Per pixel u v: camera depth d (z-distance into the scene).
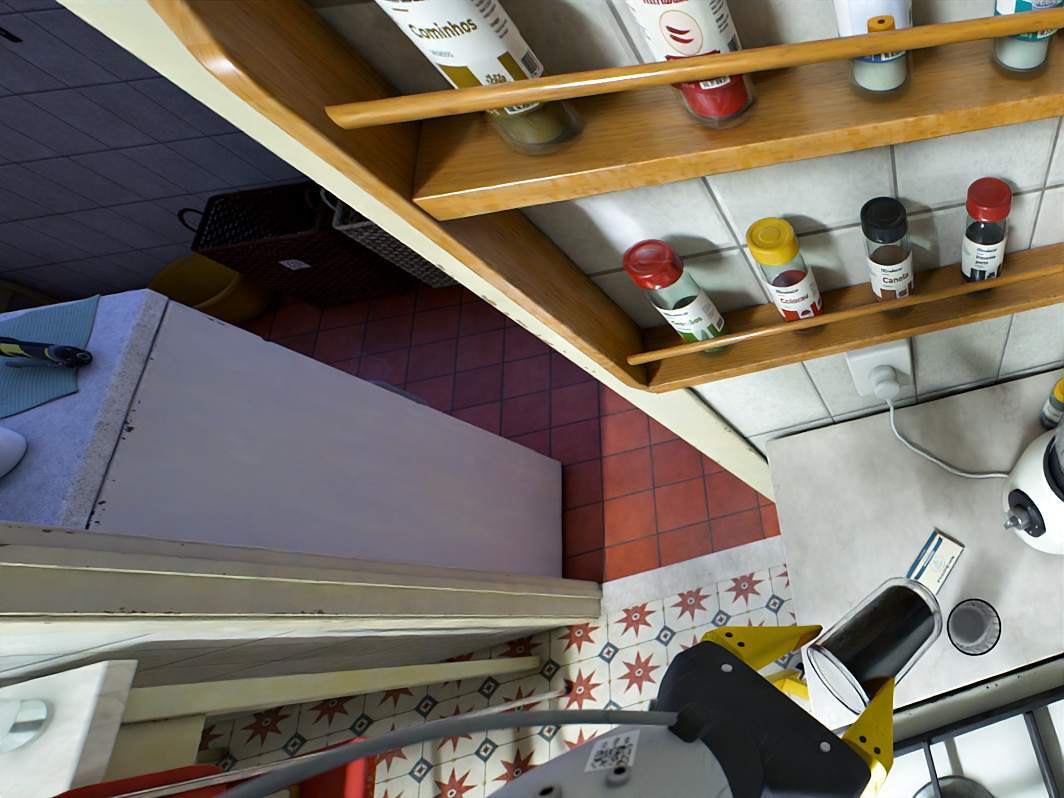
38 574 0.519
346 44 0.189
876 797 0.482
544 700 1.287
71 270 1.611
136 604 0.578
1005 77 0.242
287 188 1.550
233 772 0.671
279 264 1.538
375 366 1.646
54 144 1.328
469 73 0.177
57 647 0.599
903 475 0.598
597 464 1.540
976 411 0.635
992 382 0.670
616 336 0.336
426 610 0.904
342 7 0.184
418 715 1.265
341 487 0.905
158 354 0.718
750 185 0.298
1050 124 0.319
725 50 0.195
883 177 0.319
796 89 0.233
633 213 0.293
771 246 0.296
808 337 0.383
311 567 0.752
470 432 1.218
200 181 1.492
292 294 1.644
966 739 0.503
